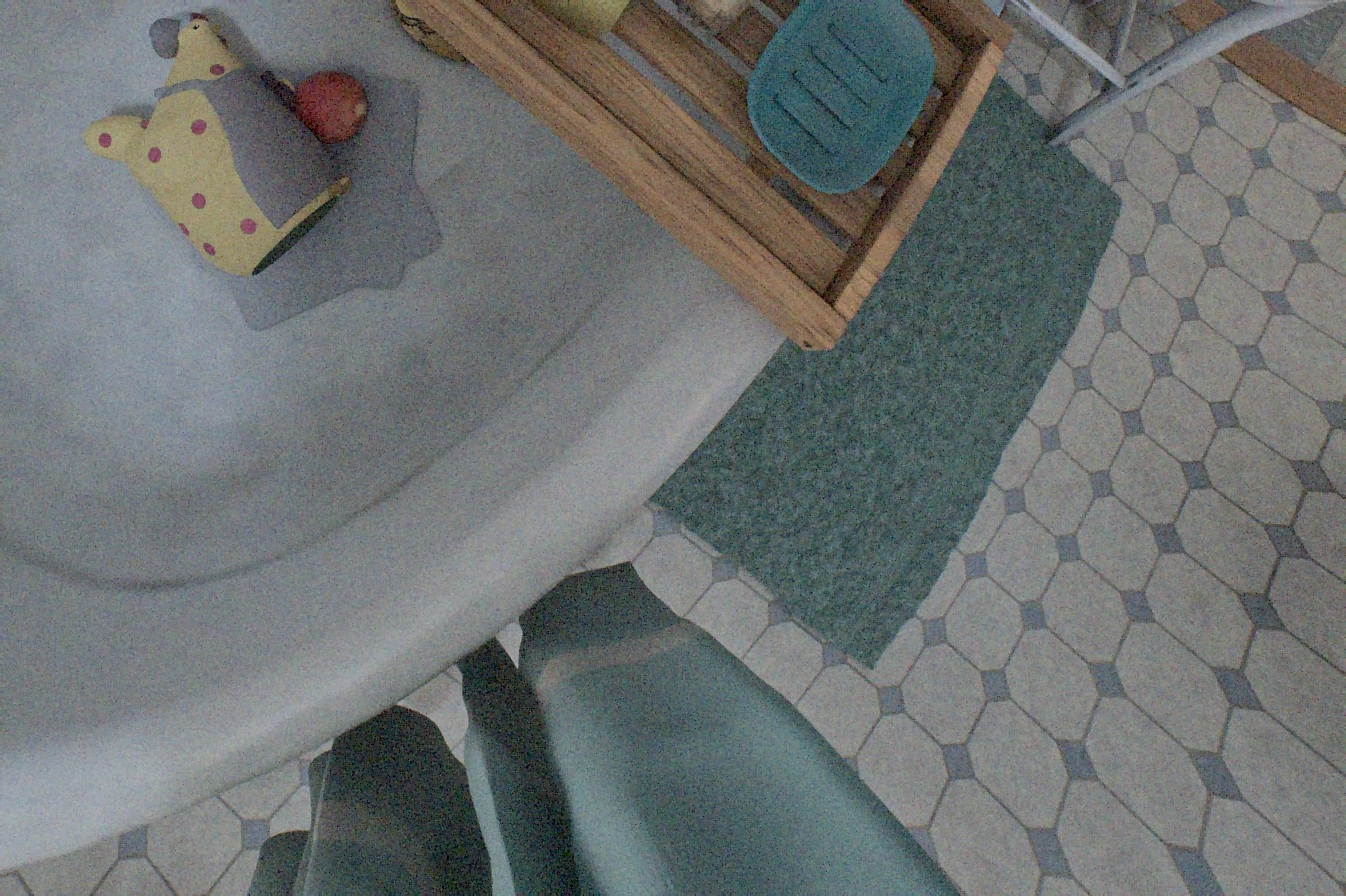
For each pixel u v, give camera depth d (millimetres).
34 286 793
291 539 579
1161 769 839
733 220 406
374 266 825
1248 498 926
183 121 739
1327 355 985
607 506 396
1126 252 1020
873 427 944
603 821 265
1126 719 850
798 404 951
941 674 856
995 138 1057
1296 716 864
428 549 424
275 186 729
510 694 516
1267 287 1010
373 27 900
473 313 807
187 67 776
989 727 840
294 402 785
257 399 786
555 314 688
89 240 824
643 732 316
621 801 269
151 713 369
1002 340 974
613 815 264
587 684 385
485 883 428
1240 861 825
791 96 441
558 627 474
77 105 859
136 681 405
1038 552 899
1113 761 838
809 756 277
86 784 342
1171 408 956
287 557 542
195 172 727
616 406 423
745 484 922
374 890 337
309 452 746
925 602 881
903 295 991
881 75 444
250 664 391
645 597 526
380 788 427
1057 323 977
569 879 314
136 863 777
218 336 803
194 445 755
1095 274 1010
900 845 230
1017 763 831
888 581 883
